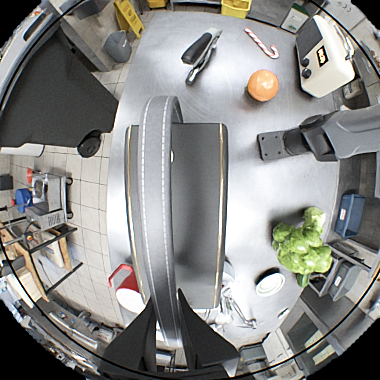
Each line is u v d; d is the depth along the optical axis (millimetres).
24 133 370
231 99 283
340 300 644
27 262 470
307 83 238
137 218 123
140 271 125
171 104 65
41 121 449
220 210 123
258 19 1081
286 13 814
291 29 1081
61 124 601
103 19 678
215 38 226
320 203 292
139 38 1130
